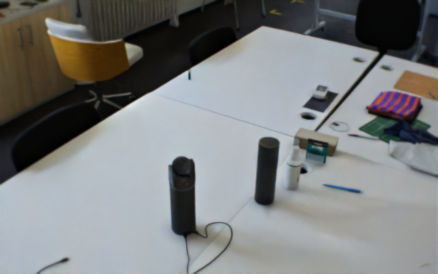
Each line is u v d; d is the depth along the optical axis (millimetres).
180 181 1378
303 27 5386
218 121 2083
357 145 1954
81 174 1738
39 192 1641
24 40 3318
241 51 2784
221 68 2570
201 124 2059
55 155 1840
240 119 2105
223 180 1725
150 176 1738
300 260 1373
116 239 1457
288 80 2457
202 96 2286
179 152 1874
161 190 1670
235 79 2454
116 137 1960
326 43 2935
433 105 2278
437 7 5835
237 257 1382
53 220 1520
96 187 1675
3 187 1657
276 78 2474
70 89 3937
